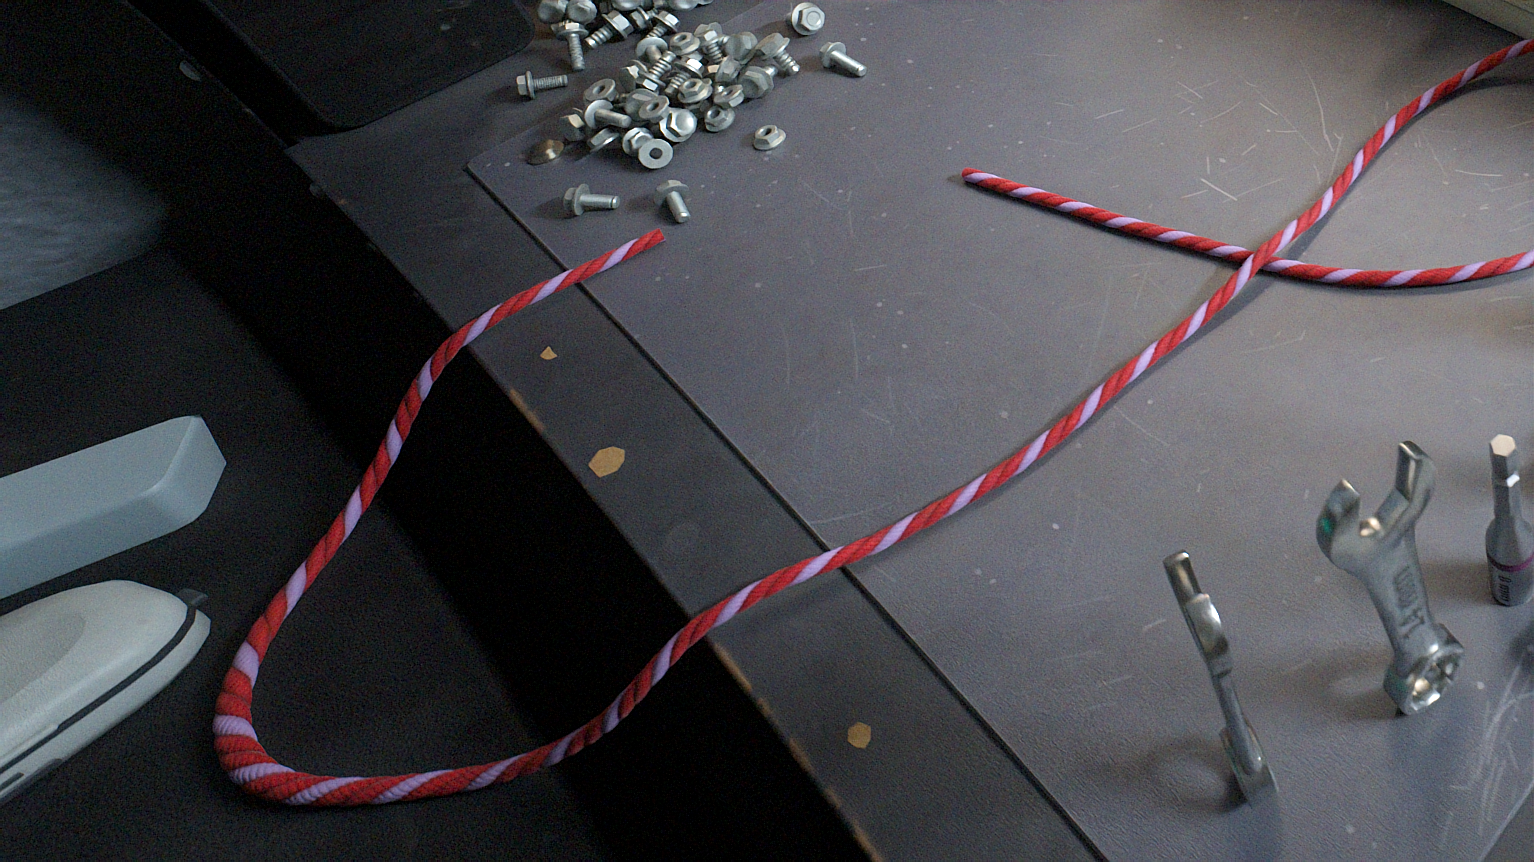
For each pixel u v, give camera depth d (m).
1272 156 0.523
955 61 0.584
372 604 0.463
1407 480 0.305
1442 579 0.386
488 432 0.768
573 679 0.630
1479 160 0.512
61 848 0.429
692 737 0.958
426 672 0.443
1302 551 0.396
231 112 0.633
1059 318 0.470
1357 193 0.504
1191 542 0.401
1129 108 0.551
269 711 0.444
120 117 0.613
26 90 0.595
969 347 0.464
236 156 0.641
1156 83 0.562
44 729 0.435
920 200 0.521
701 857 0.615
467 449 0.763
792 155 0.547
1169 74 0.566
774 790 1.037
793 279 0.495
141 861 0.422
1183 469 0.420
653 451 0.446
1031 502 0.416
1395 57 0.562
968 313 0.476
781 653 0.389
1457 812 0.340
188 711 0.449
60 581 0.490
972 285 0.485
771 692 0.381
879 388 0.454
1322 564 0.392
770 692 0.381
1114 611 0.387
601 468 0.442
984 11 0.610
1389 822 0.339
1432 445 0.419
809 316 0.481
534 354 0.482
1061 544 0.405
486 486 0.779
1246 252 0.479
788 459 0.436
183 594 0.467
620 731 0.657
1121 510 0.411
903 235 0.507
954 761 0.362
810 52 0.597
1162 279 0.480
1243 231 0.494
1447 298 0.462
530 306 0.499
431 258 0.523
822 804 1.082
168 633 0.449
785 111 0.568
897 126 0.555
